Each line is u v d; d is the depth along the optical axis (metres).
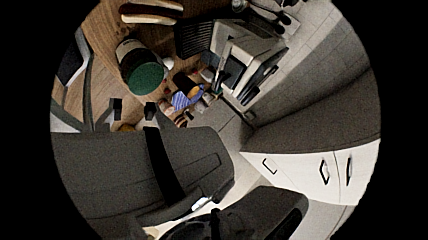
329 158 0.146
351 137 0.079
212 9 0.185
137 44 0.109
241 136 0.922
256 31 0.203
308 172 0.259
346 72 0.111
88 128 0.142
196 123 0.891
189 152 0.084
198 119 0.905
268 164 0.532
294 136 0.355
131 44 0.102
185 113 0.738
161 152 0.060
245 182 1.577
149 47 0.180
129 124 1.372
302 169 0.285
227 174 0.096
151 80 0.131
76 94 0.251
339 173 0.111
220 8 0.193
